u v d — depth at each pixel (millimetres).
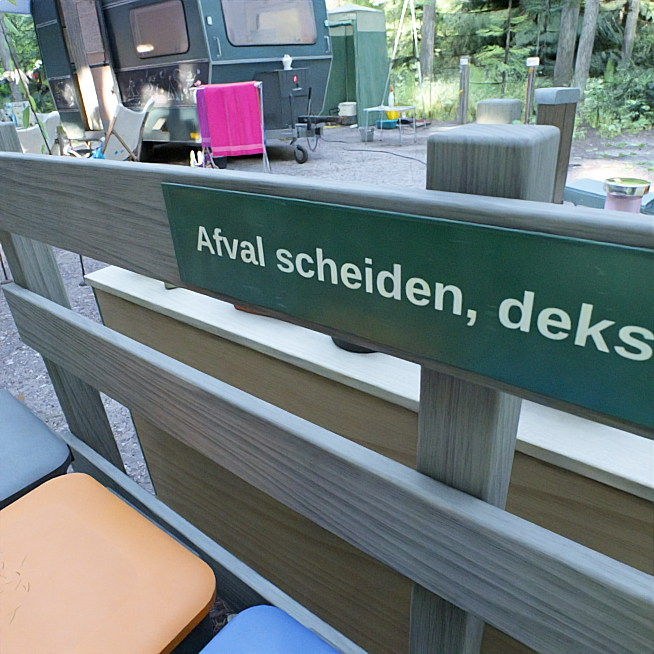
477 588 376
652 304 219
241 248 381
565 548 321
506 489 413
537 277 248
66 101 7059
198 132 5583
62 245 594
